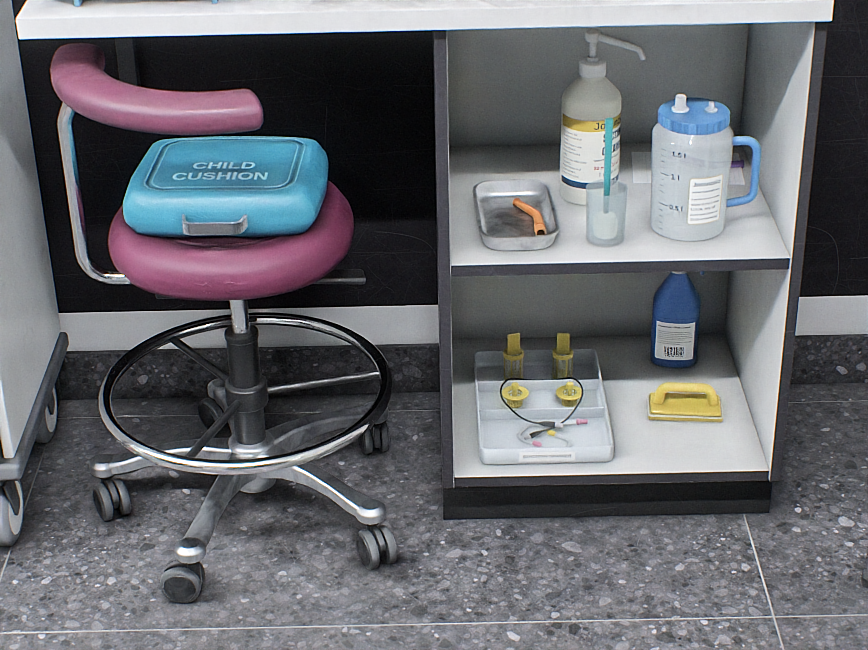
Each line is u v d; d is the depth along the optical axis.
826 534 2.682
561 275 2.951
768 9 2.232
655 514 2.734
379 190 2.887
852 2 2.726
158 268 2.373
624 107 2.793
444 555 2.655
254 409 2.648
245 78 2.782
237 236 2.399
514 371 2.863
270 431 2.743
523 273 2.454
